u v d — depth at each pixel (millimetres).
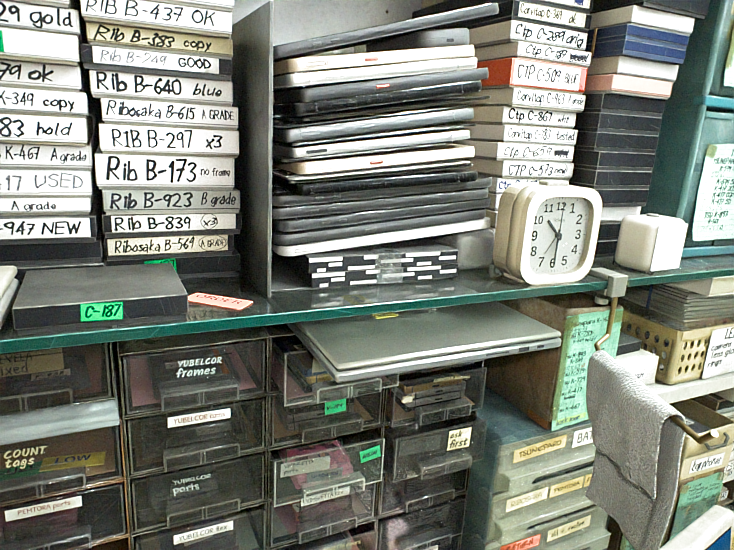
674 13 535
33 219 367
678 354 642
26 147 364
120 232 394
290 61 365
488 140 542
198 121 401
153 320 336
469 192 468
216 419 454
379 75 393
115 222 391
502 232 481
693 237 609
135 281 359
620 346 644
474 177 448
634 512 443
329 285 423
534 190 453
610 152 551
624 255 551
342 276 426
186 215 411
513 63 498
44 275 360
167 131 393
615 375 453
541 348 453
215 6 381
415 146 423
